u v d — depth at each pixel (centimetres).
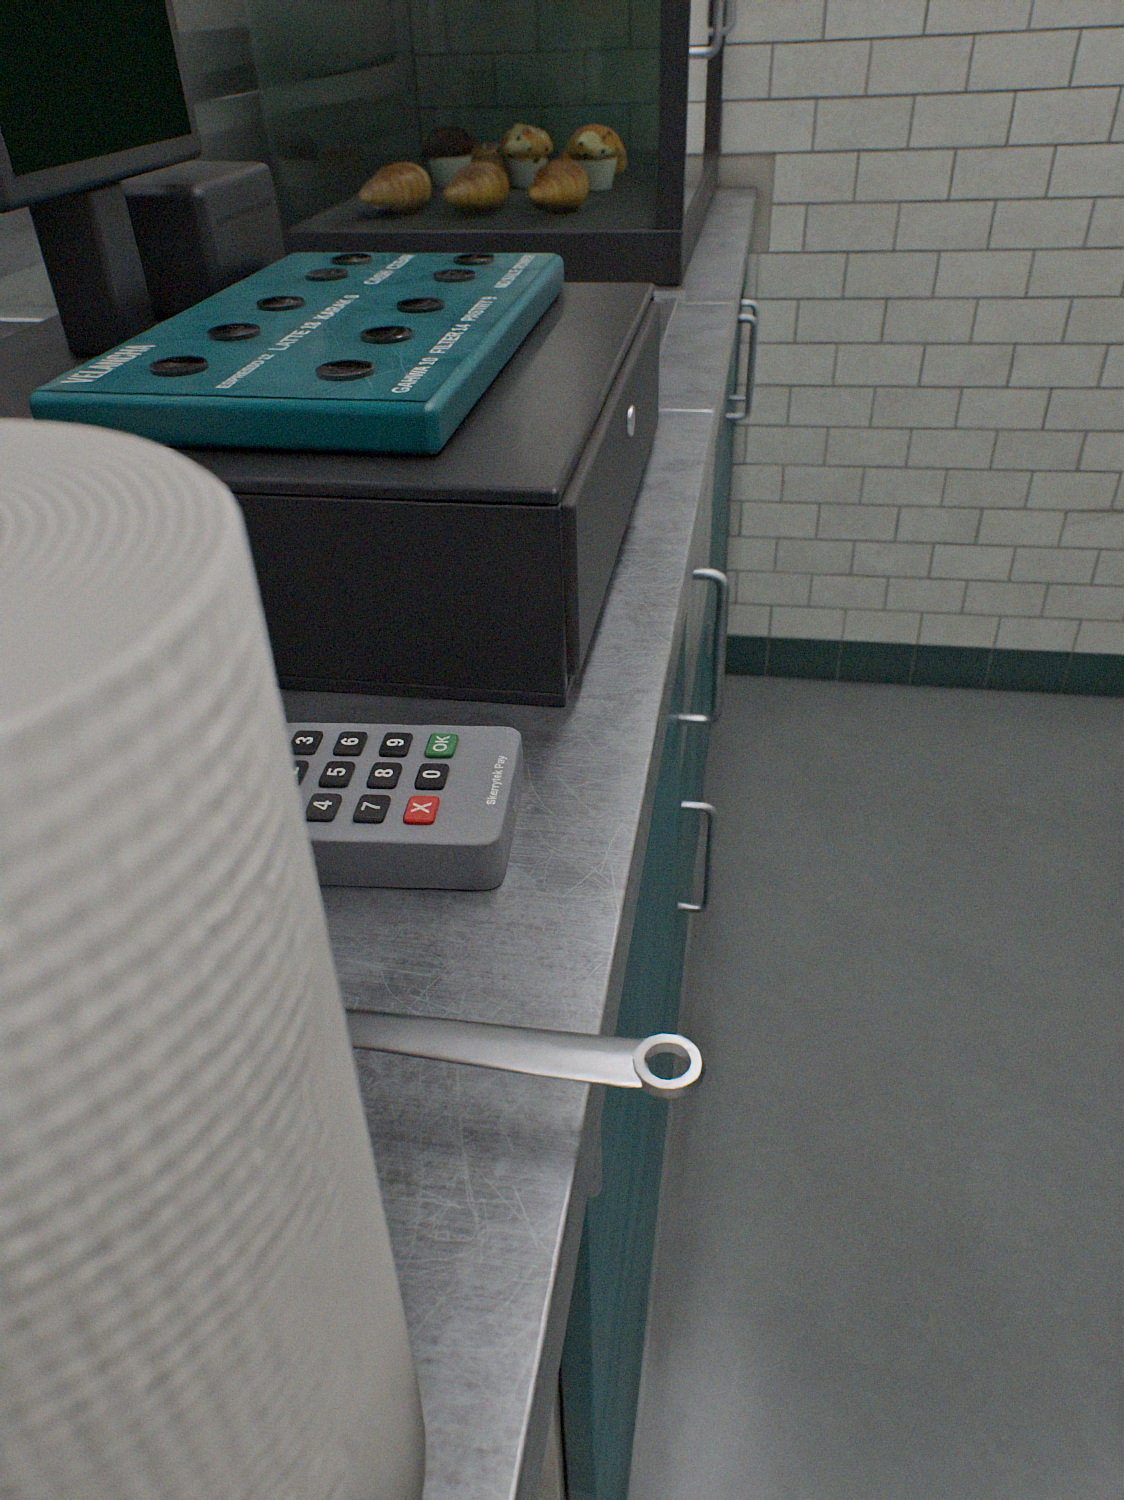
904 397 200.3
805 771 208.2
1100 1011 157.9
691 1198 135.4
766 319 196.9
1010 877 181.8
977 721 220.4
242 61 131.3
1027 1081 148.3
